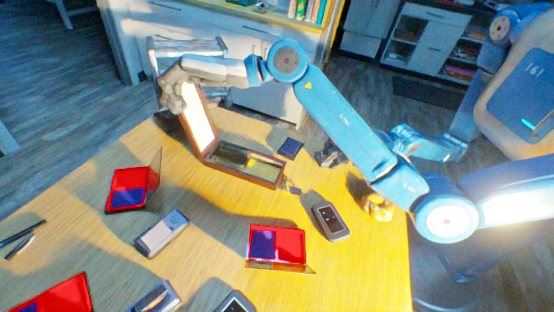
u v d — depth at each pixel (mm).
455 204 455
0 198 1369
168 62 2232
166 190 657
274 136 885
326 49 2188
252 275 525
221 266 531
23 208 570
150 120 863
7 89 2097
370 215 671
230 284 507
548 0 6003
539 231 792
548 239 1643
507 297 1318
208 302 478
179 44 1405
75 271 489
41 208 576
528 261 1499
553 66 563
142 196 623
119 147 750
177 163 732
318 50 1809
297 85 463
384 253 602
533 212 436
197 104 706
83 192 621
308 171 776
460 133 960
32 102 2012
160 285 468
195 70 463
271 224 621
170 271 511
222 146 791
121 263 510
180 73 476
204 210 627
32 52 2619
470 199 472
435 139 875
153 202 625
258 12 1719
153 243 520
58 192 612
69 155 1655
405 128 756
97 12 3786
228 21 1805
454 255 1062
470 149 974
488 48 792
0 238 516
